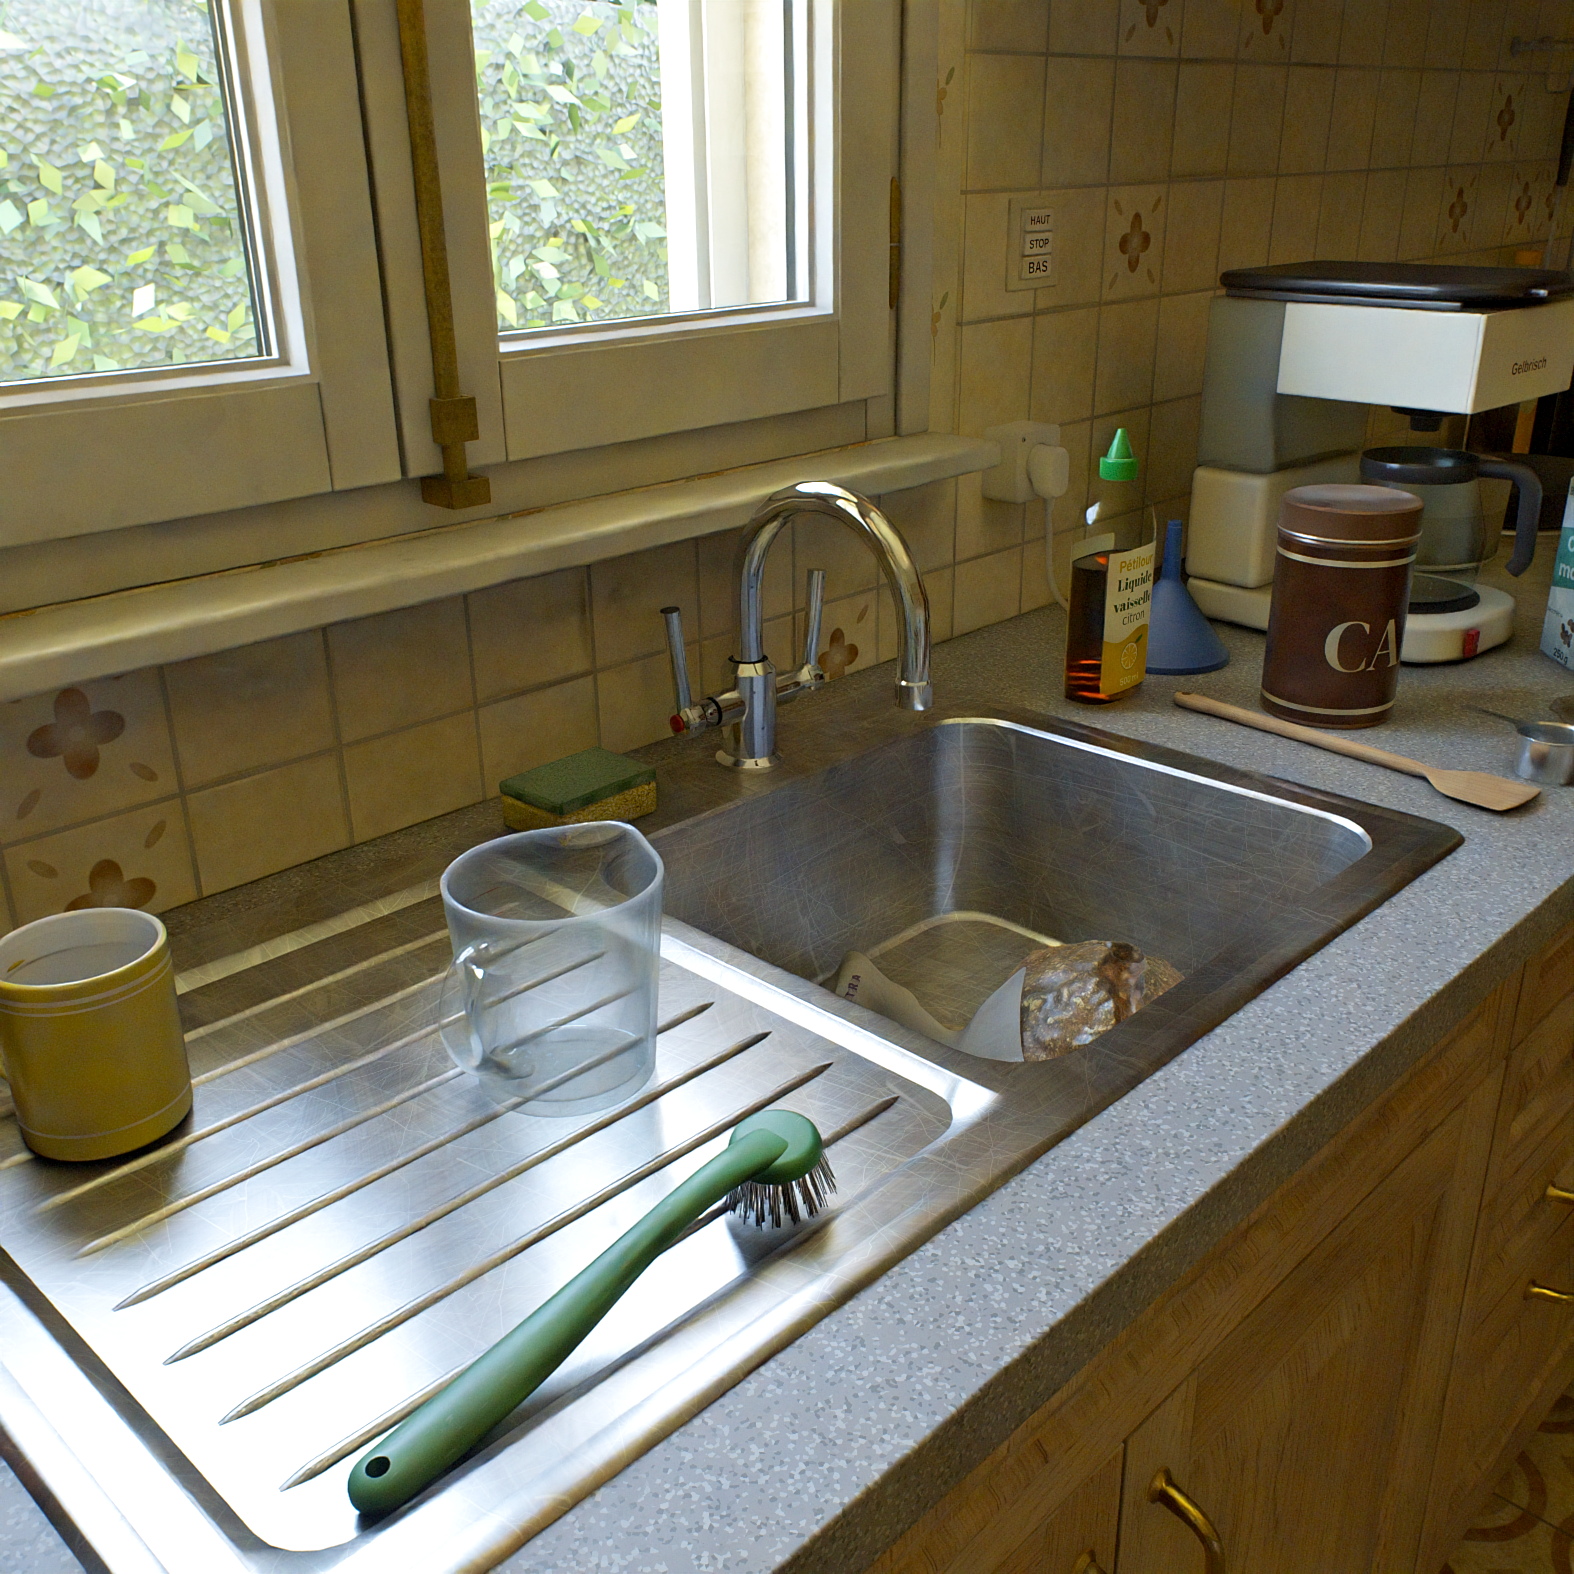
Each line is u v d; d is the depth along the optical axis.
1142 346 1.593
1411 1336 1.172
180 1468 0.564
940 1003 1.189
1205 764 1.172
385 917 0.969
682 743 1.234
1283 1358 0.955
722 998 0.873
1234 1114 0.758
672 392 1.144
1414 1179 1.054
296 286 0.922
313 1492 0.557
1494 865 1.013
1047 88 1.379
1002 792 1.281
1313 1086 0.780
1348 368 1.342
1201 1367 0.860
